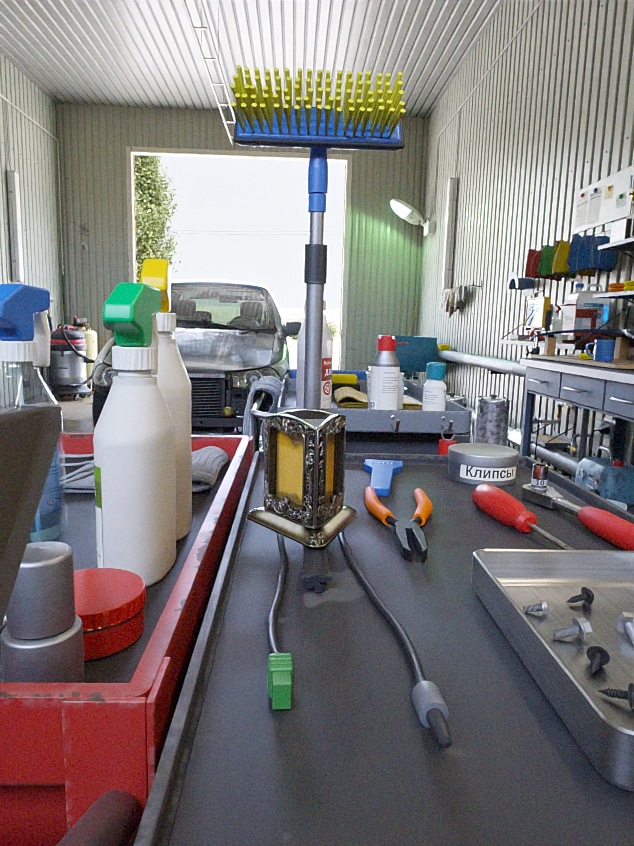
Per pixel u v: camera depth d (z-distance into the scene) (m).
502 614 0.381
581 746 0.277
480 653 0.363
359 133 0.907
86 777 0.293
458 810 0.244
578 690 0.280
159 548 0.500
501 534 0.577
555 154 4.321
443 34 6.116
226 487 0.668
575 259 3.421
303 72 7.157
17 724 0.291
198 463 0.799
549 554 0.454
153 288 0.508
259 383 1.294
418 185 8.711
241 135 0.898
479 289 6.044
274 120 0.911
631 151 3.341
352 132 0.907
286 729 0.290
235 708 0.305
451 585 0.458
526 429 3.345
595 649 0.344
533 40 4.759
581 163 3.912
